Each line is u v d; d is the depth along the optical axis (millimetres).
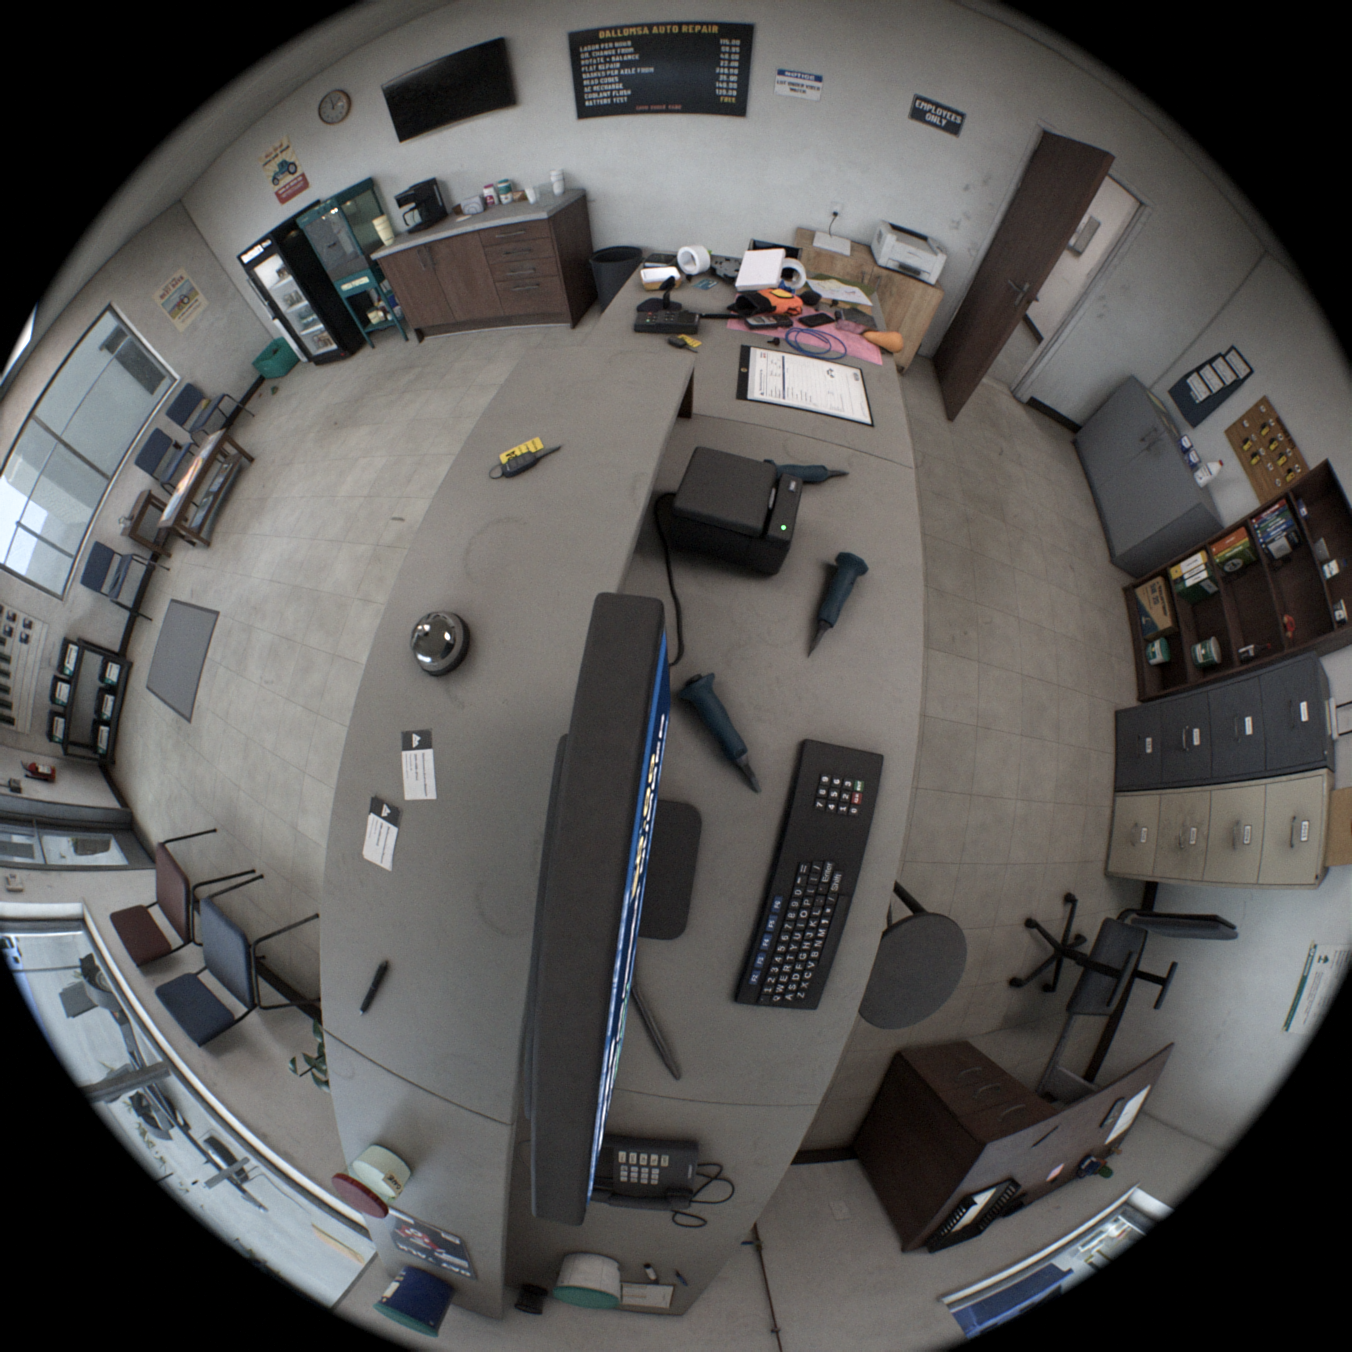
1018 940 1269
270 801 1401
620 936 203
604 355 642
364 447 1958
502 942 400
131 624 1631
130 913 556
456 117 758
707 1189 380
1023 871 1361
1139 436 1373
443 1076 334
